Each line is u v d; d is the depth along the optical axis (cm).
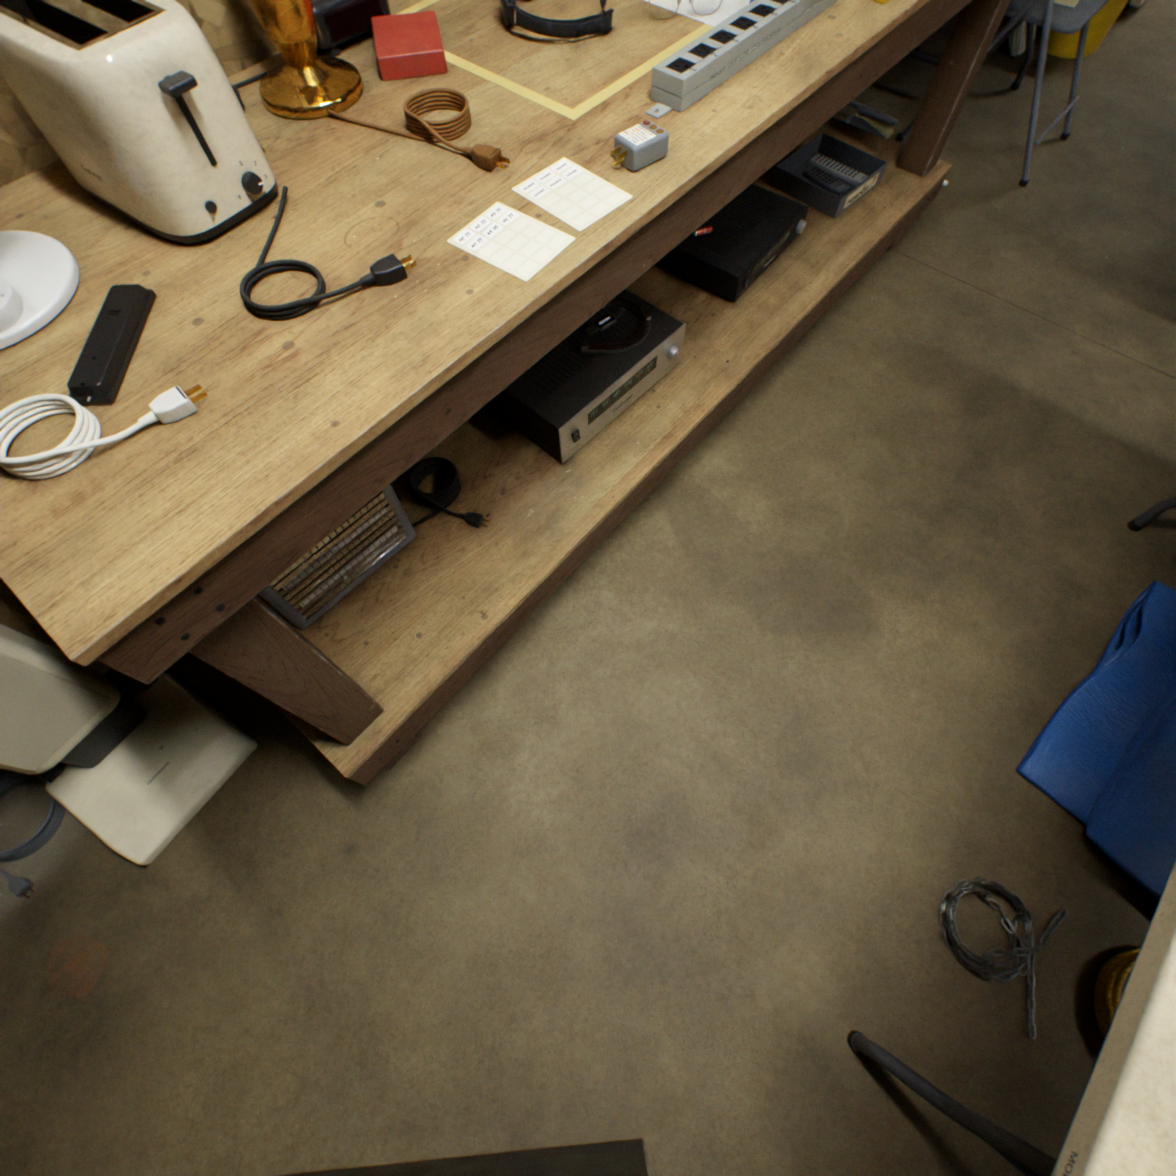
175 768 129.7
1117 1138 50.6
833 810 131.7
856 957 119.6
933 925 122.0
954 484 169.2
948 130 182.1
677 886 125.5
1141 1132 50.8
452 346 69.5
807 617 151.8
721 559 159.3
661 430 146.7
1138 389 183.9
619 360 140.0
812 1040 113.8
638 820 131.2
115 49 62.3
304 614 119.3
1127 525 162.6
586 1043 113.9
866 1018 115.3
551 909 123.8
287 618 117.9
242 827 131.3
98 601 55.6
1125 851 122.5
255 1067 112.8
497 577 129.4
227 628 72.6
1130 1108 51.4
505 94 93.2
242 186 77.0
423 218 79.9
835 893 124.6
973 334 194.8
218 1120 109.4
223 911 124.2
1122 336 193.8
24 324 69.7
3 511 60.1
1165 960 56.7
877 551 160.0
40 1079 112.3
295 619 118.9
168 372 68.1
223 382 67.4
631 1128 108.4
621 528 163.8
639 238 84.6
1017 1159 75.9
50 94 66.3
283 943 121.6
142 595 55.9
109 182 74.2
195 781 130.3
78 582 56.5
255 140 76.7
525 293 73.4
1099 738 135.9
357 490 70.3
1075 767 132.3
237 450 63.2
